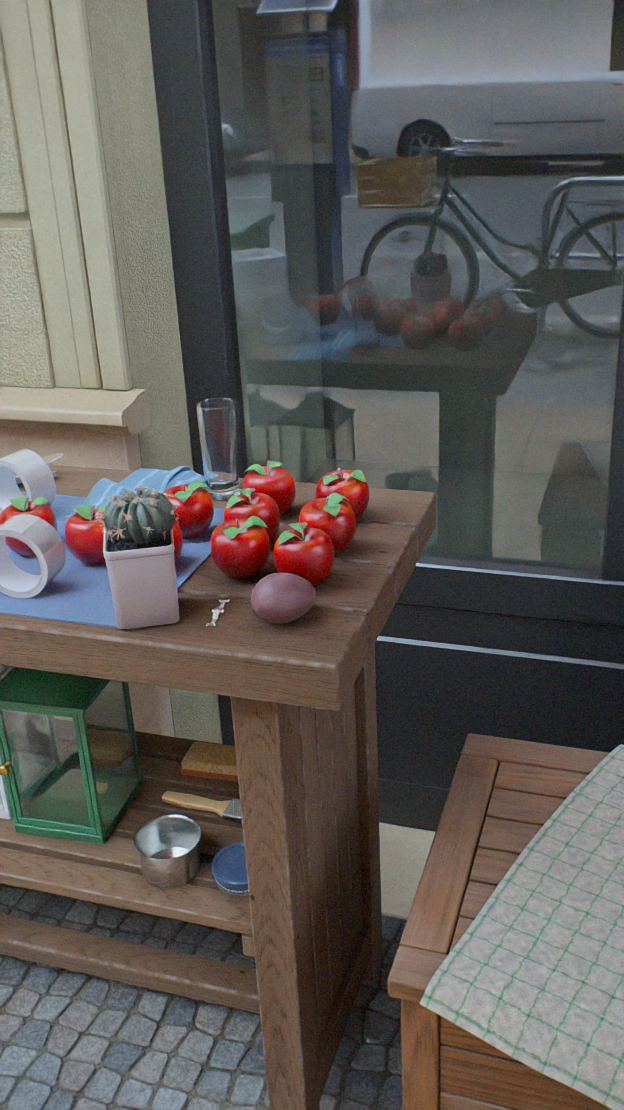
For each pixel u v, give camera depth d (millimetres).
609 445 3380
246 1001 1769
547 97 3016
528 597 1971
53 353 1816
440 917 1297
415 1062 1277
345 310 3459
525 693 2059
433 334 3403
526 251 3209
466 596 2010
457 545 3006
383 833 2287
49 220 1714
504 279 3263
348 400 3588
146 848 1572
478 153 3134
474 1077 1265
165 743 1848
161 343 1900
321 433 3631
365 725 1693
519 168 3117
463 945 1251
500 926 1276
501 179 3145
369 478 3514
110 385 1800
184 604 1298
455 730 2145
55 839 1630
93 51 1596
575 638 1985
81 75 1591
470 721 2125
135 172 1753
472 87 3065
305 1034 1501
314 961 1589
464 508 3247
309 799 1479
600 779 1522
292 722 1312
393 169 3228
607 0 2872
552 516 3160
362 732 1700
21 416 1791
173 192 1853
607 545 1885
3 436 1875
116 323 1747
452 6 2993
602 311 3214
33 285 1763
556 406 3379
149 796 1716
